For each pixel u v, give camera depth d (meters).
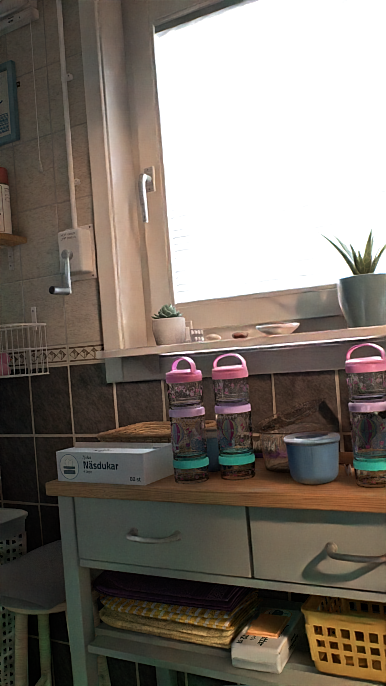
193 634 1.239
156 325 1.491
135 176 1.725
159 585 1.309
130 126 1.731
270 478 1.138
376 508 0.948
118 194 1.654
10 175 1.812
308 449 1.036
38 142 1.736
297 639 1.193
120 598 1.338
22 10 1.750
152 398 1.590
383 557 0.935
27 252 1.786
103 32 1.651
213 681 1.521
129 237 1.685
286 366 1.401
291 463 1.064
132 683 1.640
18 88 1.791
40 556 1.573
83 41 1.659
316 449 1.033
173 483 1.164
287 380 1.412
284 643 1.124
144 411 1.602
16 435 1.823
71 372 1.716
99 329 1.667
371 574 0.979
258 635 1.150
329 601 1.213
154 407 1.587
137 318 1.688
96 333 1.672
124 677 1.652
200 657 1.176
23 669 1.456
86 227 1.674
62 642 1.756
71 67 1.695
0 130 1.816
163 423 1.544
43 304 1.760
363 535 0.984
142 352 1.488
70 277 1.704
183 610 1.261
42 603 1.351
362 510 0.958
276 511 1.055
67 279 1.626
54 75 1.725
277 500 1.026
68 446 1.727
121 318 1.628
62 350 1.730
